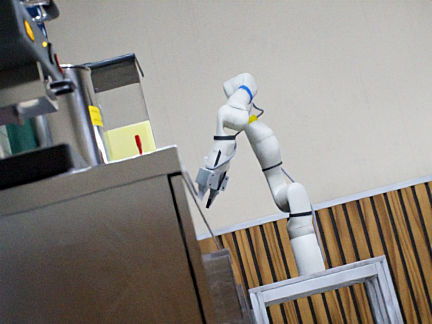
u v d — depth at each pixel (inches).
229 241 210.81
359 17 215.70
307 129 213.25
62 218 76.93
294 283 167.18
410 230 210.14
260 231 211.26
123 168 77.21
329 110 213.55
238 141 213.48
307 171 212.19
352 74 214.29
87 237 76.69
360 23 215.54
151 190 76.93
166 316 75.76
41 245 76.74
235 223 211.45
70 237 76.74
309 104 213.86
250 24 216.39
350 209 210.68
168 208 76.72
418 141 212.08
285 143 213.06
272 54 215.44
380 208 210.47
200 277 76.18
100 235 76.67
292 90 214.35
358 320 208.34
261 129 174.24
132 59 149.07
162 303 75.89
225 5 217.09
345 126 213.03
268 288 165.72
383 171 211.60
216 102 214.65
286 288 165.78
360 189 211.33
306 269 172.11
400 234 209.68
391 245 209.48
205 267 77.86
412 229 209.71
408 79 213.72
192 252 76.43
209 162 163.52
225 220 211.60
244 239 210.75
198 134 213.97
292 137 213.16
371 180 211.47
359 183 211.49
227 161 163.12
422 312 207.63
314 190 211.66
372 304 179.08
